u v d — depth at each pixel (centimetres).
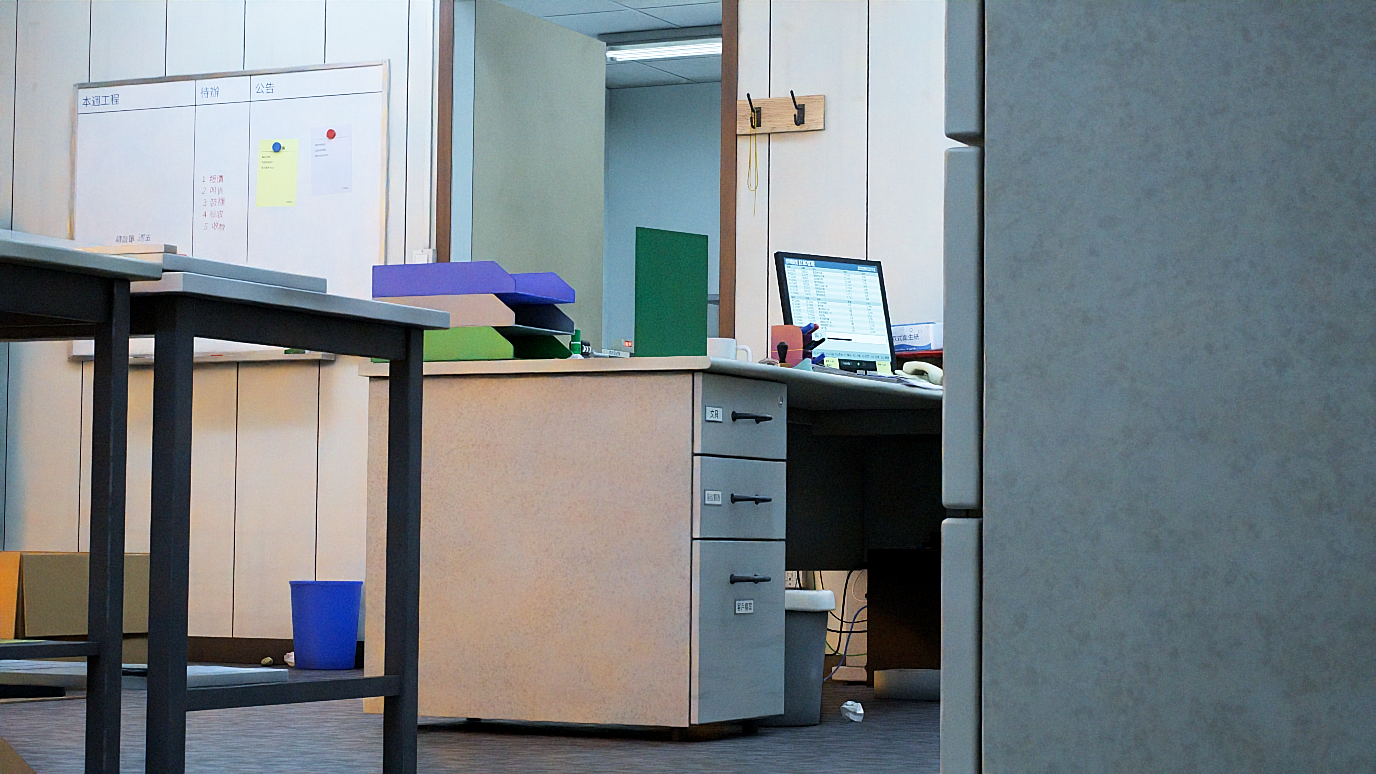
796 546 738.5
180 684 388.5
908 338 771.4
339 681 424.9
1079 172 120.9
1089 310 120.4
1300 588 115.7
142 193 904.3
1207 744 117.0
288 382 876.5
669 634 545.9
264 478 878.5
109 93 912.5
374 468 578.1
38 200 924.5
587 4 1221.8
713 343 628.3
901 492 775.1
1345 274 115.6
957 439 123.0
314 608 838.0
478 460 567.2
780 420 578.3
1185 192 118.8
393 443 443.2
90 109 915.6
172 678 386.9
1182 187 118.9
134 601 730.5
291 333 415.1
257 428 880.8
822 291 756.7
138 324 393.2
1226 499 117.3
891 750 528.5
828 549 757.0
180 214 897.1
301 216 876.4
